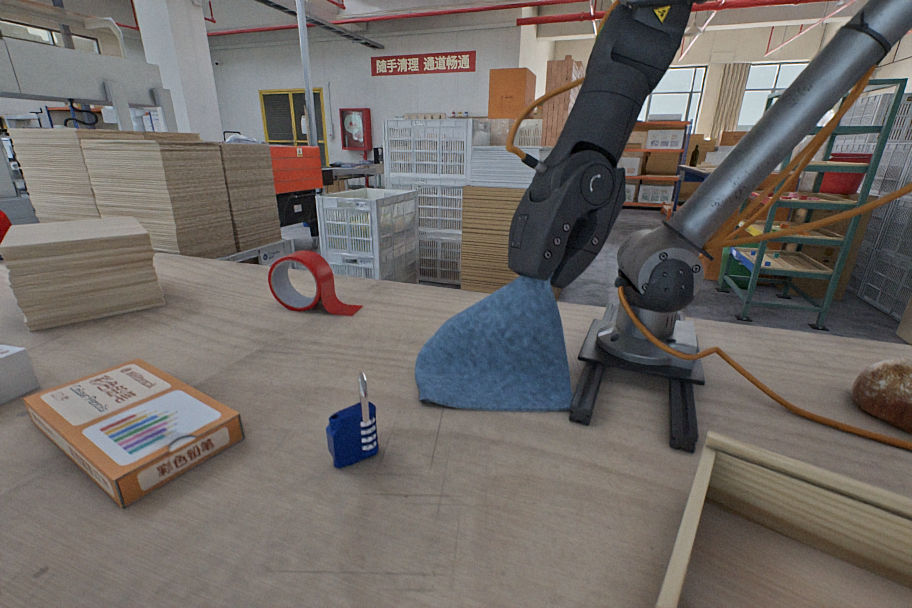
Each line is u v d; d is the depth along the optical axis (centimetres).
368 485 34.6
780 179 45.7
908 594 26.1
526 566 28.1
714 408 45.4
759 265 257.2
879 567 27.0
